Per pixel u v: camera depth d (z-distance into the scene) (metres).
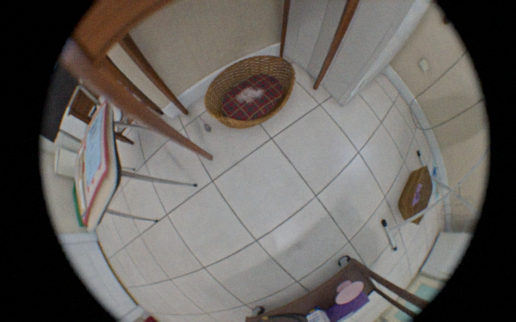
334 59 0.561
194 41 0.435
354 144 0.687
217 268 0.516
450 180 0.429
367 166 0.656
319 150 0.678
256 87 0.699
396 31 0.188
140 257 0.475
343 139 0.695
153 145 0.683
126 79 0.359
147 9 0.060
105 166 0.162
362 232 0.558
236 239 0.567
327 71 0.662
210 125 0.711
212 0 0.294
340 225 0.578
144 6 0.052
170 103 0.626
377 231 0.550
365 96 0.780
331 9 0.338
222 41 0.528
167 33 0.313
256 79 0.713
